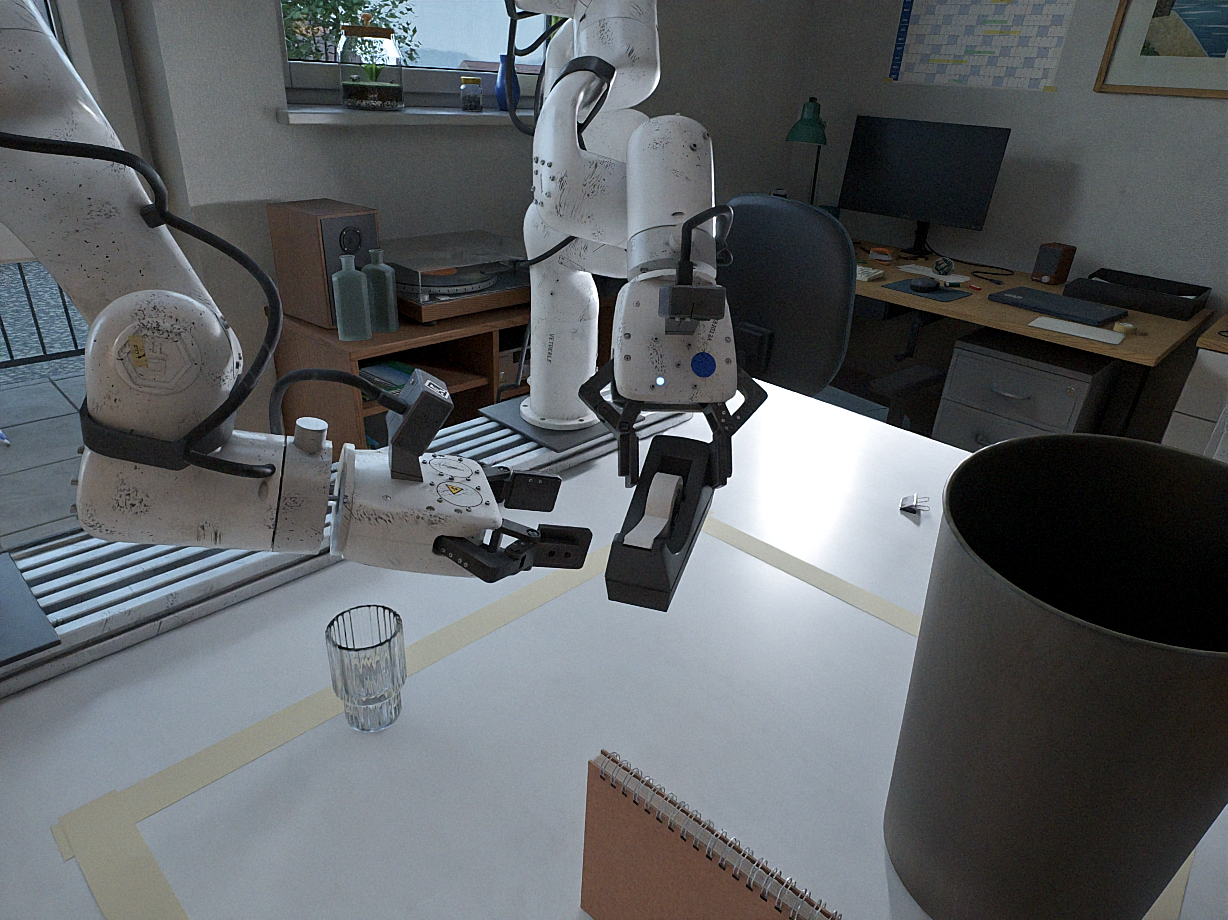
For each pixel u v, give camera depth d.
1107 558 0.563
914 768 0.500
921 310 2.314
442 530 0.492
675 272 0.609
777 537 0.960
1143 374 2.223
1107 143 2.502
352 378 0.469
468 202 2.227
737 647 0.769
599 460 1.121
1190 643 0.526
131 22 1.647
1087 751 0.381
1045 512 0.560
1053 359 2.239
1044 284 2.587
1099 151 2.524
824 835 0.581
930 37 2.778
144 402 0.418
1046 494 0.555
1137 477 0.543
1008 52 2.622
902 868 0.543
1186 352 2.514
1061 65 2.529
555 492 0.610
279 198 1.847
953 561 0.417
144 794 0.578
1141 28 2.351
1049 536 0.568
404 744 0.635
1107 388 2.350
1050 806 0.411
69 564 0.759
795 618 0.816
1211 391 2.040
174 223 0.488
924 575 0.903
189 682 0.683
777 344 1.877
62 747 0.612
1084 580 0.573
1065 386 2.186
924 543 0.968
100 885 0.514
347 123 1.841
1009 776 0.418
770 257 1.807
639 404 0.612
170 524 0.444
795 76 3.117
